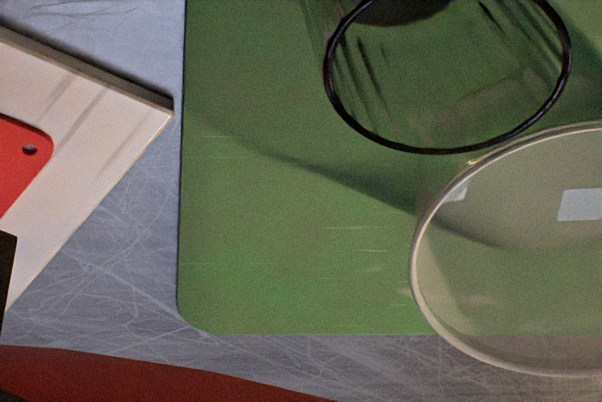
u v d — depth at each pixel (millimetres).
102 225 552
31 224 532
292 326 573
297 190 536
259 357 595
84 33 505
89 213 532
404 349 598
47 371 53
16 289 548
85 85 501
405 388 610
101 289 569
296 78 509
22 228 533
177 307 565
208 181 531
